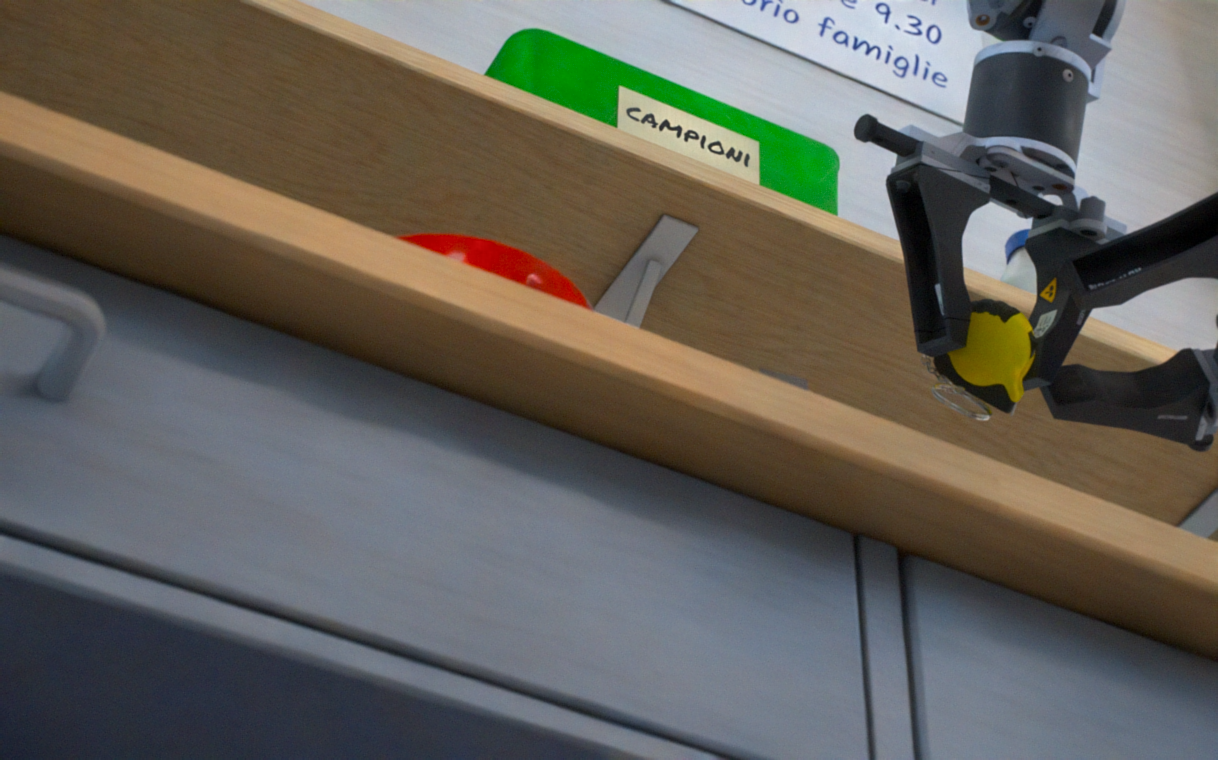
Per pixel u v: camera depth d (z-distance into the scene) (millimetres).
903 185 1233
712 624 827
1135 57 2396
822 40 2161
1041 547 897
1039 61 1255
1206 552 922
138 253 797
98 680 748
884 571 884
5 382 752
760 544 860
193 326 800
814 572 864
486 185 1598
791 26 2152
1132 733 890
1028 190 1273
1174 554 913
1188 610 921
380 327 820
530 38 1646
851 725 828
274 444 786
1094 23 1267
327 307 813
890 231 2046
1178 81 2406
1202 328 2170
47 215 786
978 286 1666
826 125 2094
